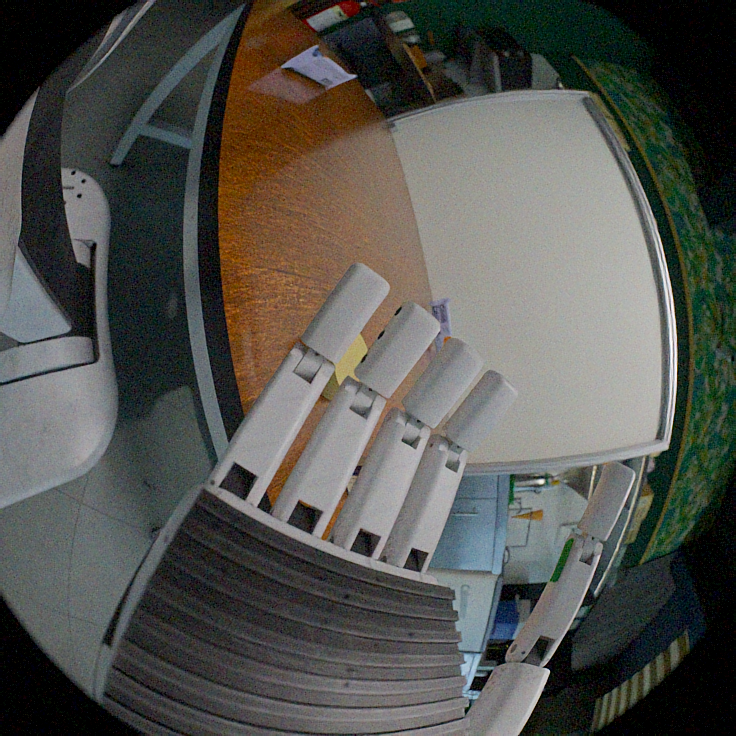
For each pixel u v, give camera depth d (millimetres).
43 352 175
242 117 159
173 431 683
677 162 507
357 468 248
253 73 158
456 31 716
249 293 178
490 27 596
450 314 764
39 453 155
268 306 195
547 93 424
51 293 116
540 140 523
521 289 664
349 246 328
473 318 738
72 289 192
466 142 629
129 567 414
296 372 82
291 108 224
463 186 671
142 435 585
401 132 705
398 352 81
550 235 594
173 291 719
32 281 77
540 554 1440
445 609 50
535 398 692
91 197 219
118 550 407
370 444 321
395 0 467
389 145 642
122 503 474
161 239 662
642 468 878
